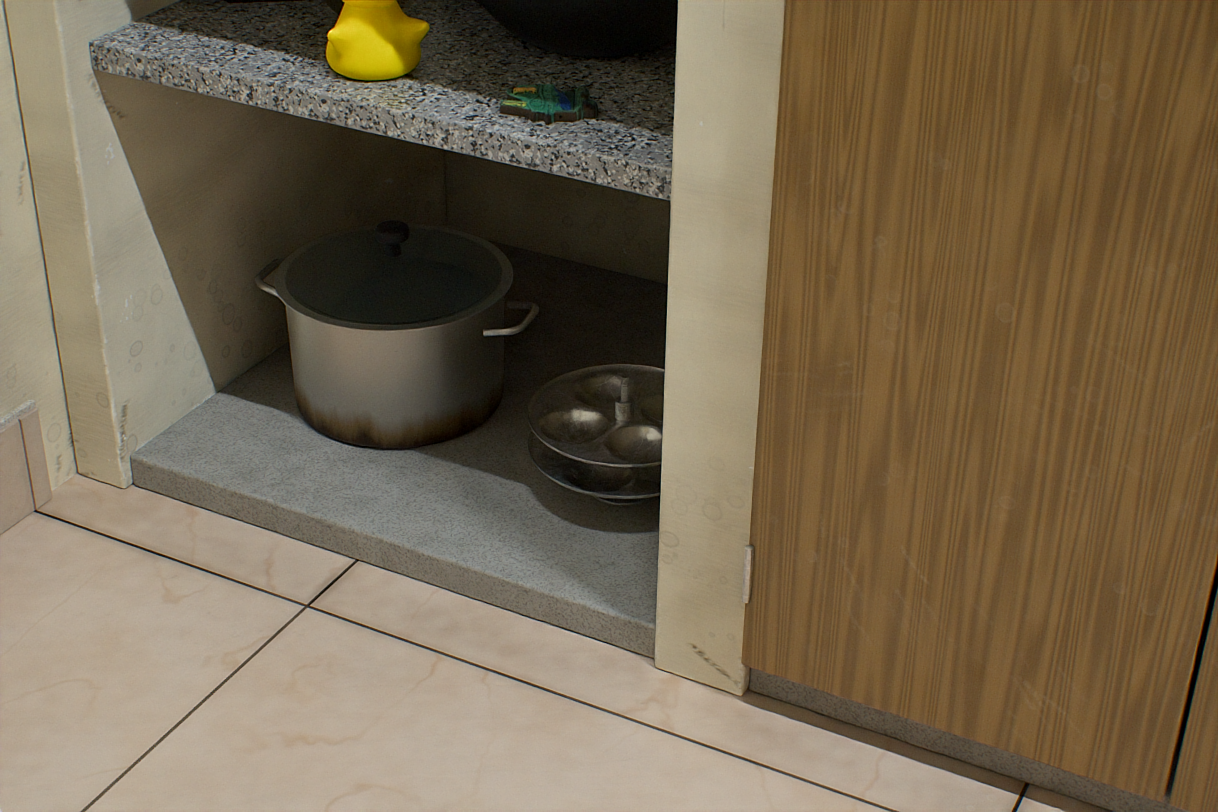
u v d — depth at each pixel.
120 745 1.445
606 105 1.443
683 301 1.351
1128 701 1.311
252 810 1.386
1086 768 1.355
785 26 1.196
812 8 1.181
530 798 1.401
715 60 1.249
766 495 1.377
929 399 1.273
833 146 1.219
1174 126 1.108
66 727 1.462
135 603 1.600
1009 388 1.241
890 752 1.451
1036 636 1.322
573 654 1.549
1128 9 1.089
